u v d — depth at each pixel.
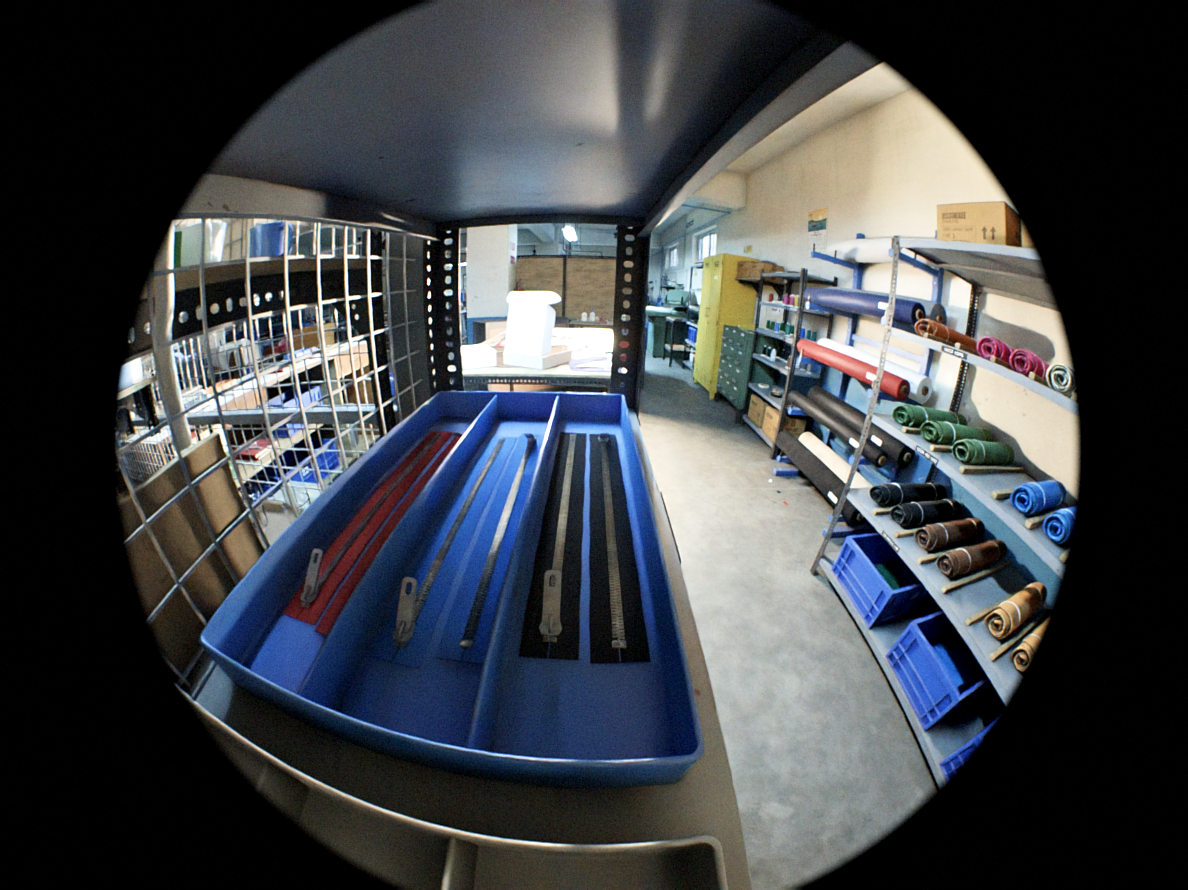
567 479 0.336
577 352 2.037
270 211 0.141
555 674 0.161
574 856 0.075
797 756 0.804
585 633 0.186
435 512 0.272
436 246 0.435
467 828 0.083
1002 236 0.521
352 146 0.130
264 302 0.238
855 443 1.743
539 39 0.070
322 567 0.203
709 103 0.115
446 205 0.331
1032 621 0.503
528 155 0.204
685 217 6.612
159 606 0.093
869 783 0.611
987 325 0.975
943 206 0.767
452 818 0.086
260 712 0.097
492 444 0.401
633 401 0.542
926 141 0.928
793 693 1.048
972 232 0.663
